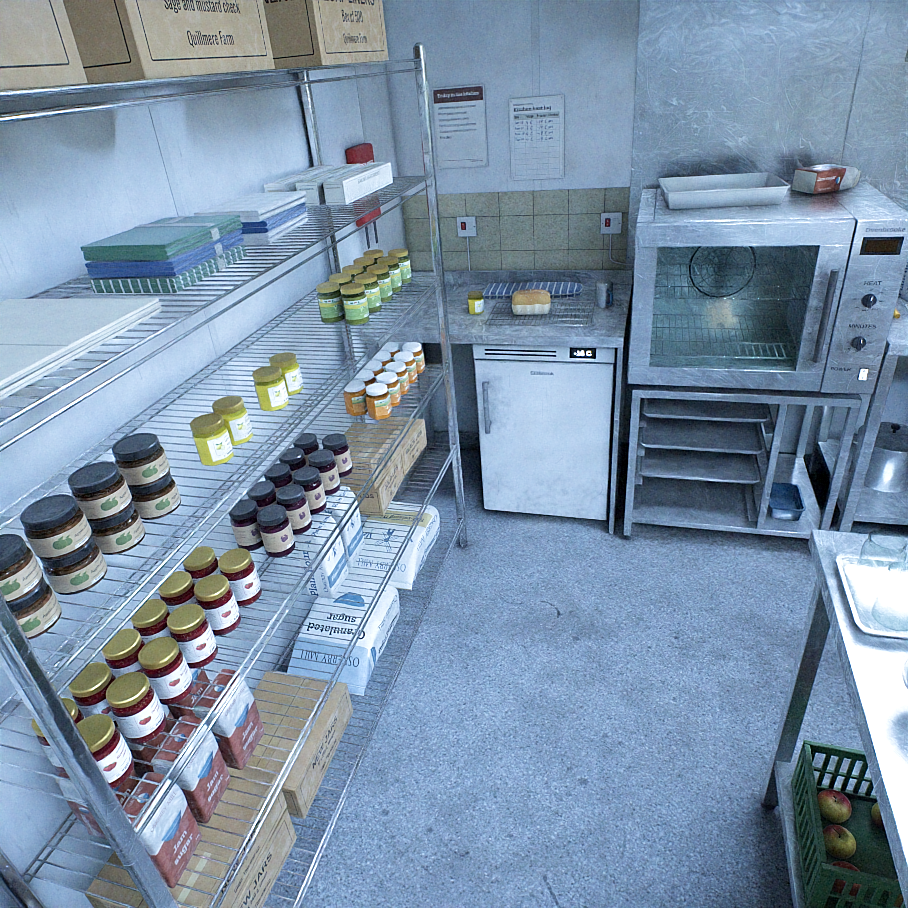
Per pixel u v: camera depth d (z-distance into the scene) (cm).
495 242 299.6
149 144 151.0
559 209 285.0
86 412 139.3
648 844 174.7
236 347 188.8
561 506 290.4
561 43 254.1
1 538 88.4
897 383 283.8
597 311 265.5
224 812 148.7
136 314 100.9
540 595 258.6
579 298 281.1
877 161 245.6
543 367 259.5
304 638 214.3
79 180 133.3
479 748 203.4
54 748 86.4
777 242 207.6
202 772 131.6
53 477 132.5
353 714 218.0
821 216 205.6
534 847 176.6
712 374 234.5
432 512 263.6
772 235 207.0
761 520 260.8
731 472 268.4
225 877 125.6
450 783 194.3
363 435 226.2
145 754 139.3
